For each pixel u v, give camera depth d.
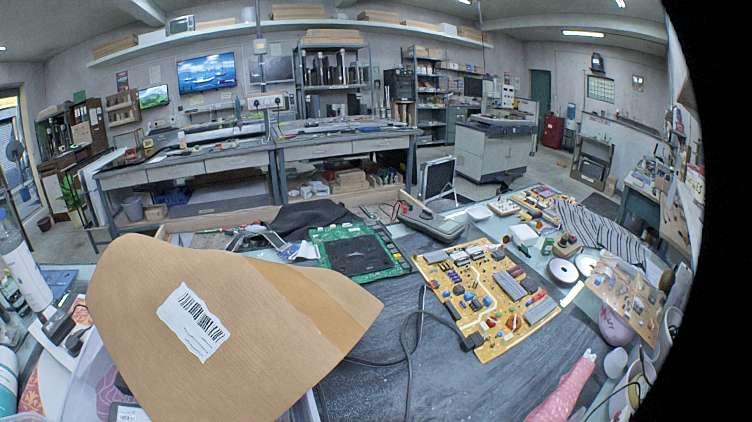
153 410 0.180
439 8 3.870
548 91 4.416
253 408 0.192
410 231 0.646
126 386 0.212
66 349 0.228
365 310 0.284
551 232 0.501
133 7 2.227
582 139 2.425
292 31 3.839
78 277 0.488
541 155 3.790
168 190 2.409
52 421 0.109
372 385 0.266
